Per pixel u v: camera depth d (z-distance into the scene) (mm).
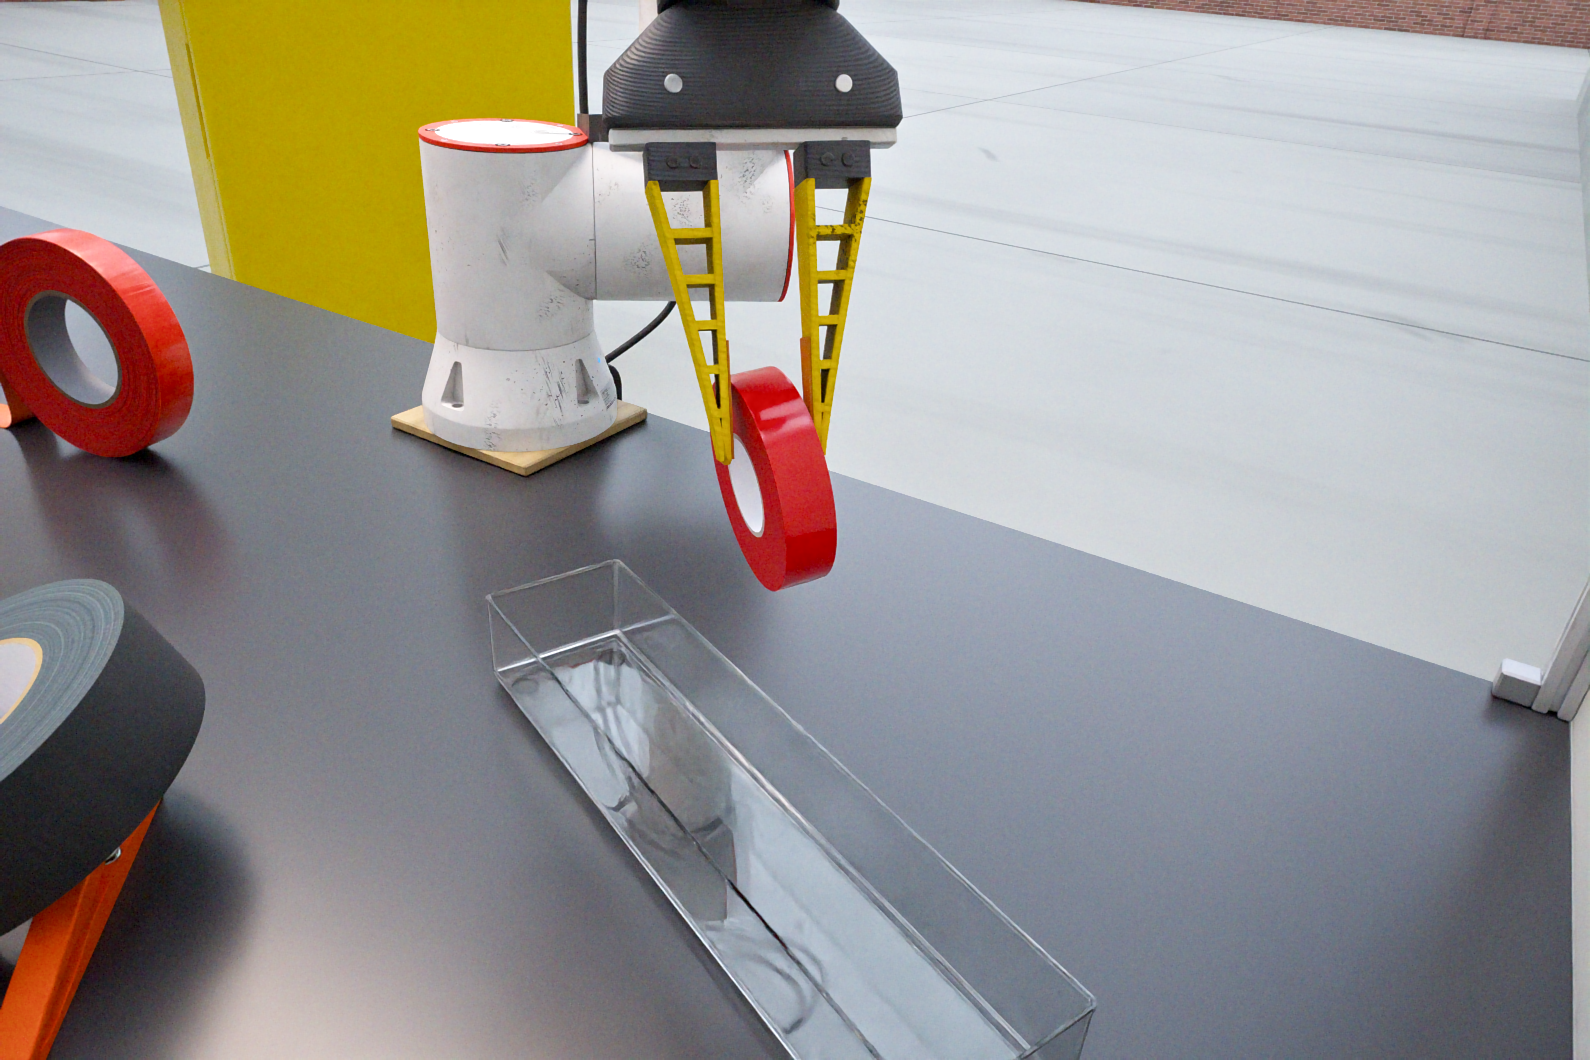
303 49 2295
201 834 482
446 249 771
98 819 403
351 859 475
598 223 764
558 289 791
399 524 730
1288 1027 429
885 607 677
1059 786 544
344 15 2313
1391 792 555
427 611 643
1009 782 544
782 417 372
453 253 769
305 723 550
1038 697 606
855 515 781
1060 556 747
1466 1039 429
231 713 554
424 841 486
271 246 2413
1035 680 620
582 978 429
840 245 389
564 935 447
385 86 2415
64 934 406
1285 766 568
